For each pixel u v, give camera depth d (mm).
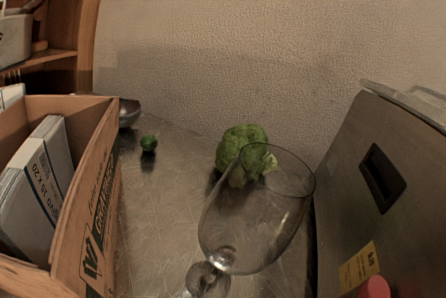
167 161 451
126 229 274
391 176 182
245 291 235
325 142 579
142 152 453
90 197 143
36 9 498
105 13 608
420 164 132
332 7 383
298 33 460
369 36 377
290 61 508
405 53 340
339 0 362
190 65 617
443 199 83
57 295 76
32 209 137
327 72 482
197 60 601
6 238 86
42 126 190
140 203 327
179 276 235
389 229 151
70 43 625
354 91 473
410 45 318
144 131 534
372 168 258
